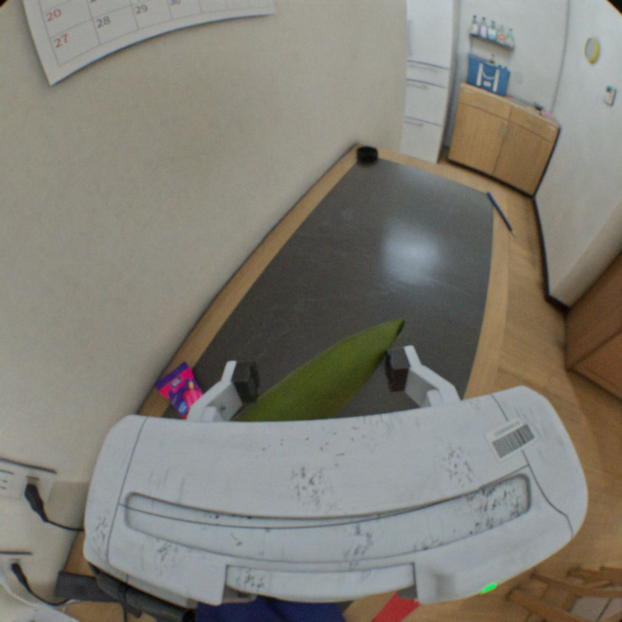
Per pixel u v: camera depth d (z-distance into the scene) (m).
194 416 0.111
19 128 0.074
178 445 0.089
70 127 0.120
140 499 0.070
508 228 0.448
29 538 0.121
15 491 0.123
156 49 0.136
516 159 1.625
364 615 0.171
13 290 0.132
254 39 0.219
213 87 0.229
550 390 1.042
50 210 0.144
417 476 0.070
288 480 0.076
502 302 0.366
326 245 0.455
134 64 0.131
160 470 0.079
